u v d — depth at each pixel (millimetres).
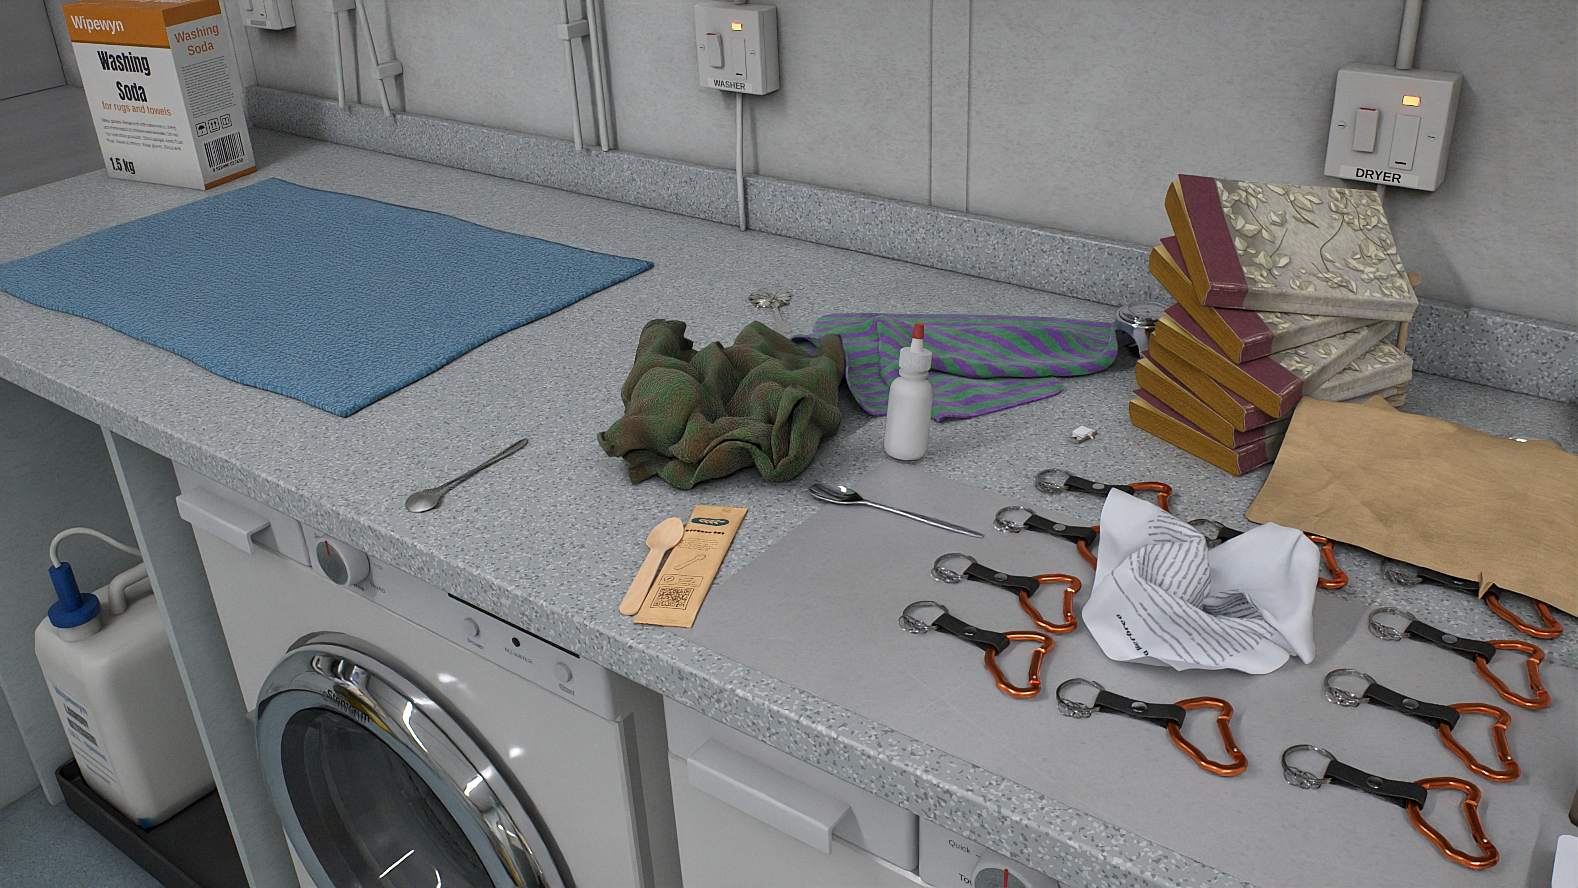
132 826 1915
